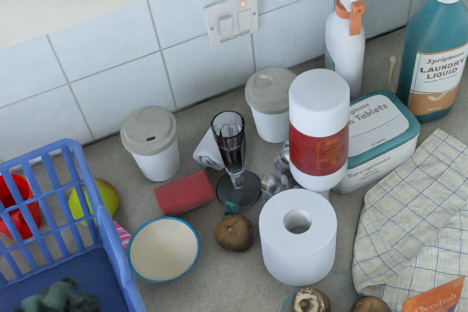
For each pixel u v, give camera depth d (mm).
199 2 1032
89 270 1039
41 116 1089
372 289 980
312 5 1131
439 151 1102
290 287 996
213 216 1076
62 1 557
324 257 944
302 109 822
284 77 1075
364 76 1207
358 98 1075
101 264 1043
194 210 1086
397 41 1246
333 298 981
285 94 1055
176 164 1111
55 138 1141
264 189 995
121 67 1074
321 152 878
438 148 1105
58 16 567
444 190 1061
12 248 985
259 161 1127
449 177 1073
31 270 1053
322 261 950
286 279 984
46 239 1082
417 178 1078
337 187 1063
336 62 1094
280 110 1054
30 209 1038
